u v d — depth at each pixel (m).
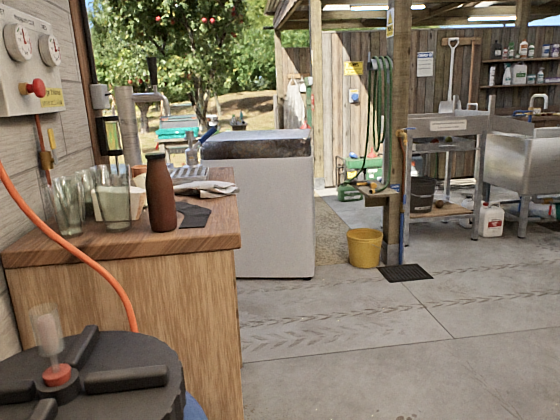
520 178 3.436
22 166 1.013
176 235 0.930
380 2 6.443
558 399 1.753
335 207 4.780
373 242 3.045
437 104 5.609
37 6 1.164
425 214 3.526
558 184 3.435
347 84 5.390
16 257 0.882
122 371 0.568
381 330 2.310
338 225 4.140
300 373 1.986
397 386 1.871
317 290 2.806
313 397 1.826
